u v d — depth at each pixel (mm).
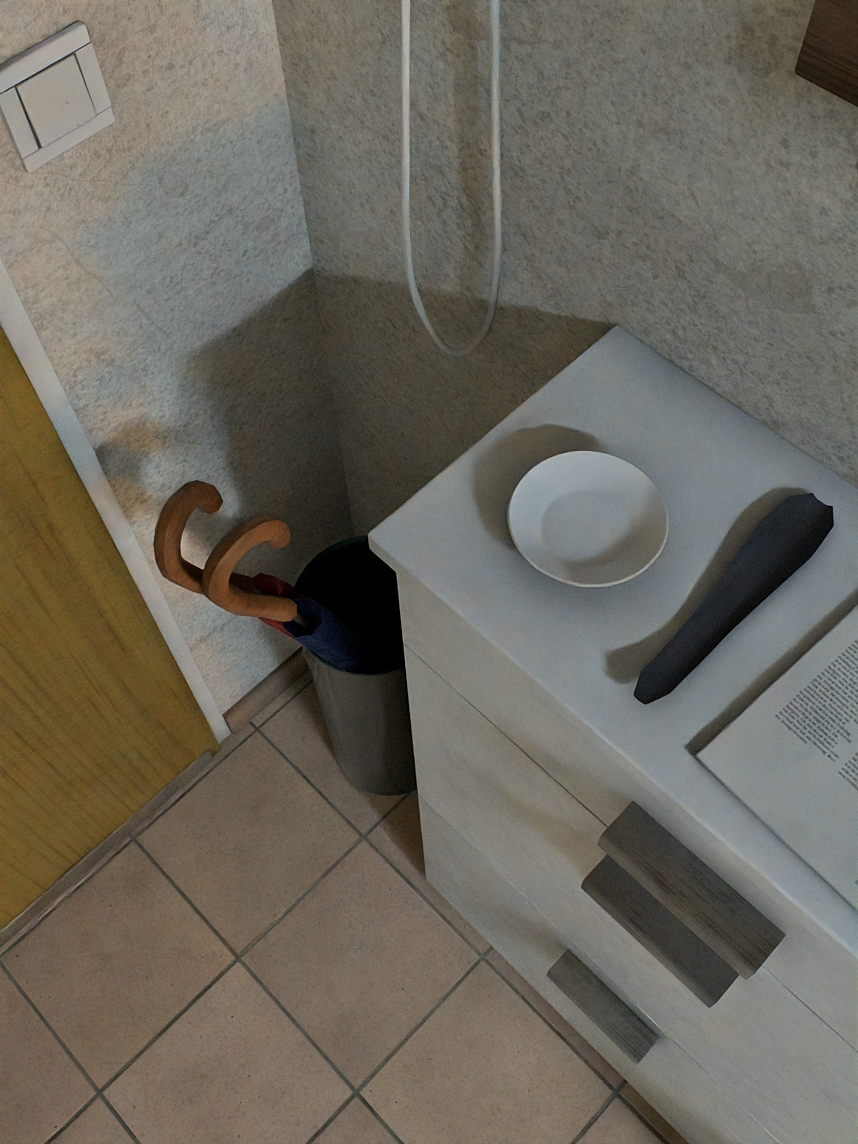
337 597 1483
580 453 768
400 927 1609
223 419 1236
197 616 1468
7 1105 1505
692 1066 1130
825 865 640
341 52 895
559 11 697
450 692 907
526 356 986
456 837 1252
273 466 1373
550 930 1207
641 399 821
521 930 1322
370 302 1138
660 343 836
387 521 773
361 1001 1560
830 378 730
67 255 931
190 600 1429
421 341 1111
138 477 1190
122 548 1239
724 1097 1116
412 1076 1510
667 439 802
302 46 930
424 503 780
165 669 1453
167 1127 1487
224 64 926
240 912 1626
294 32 925
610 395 823
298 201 1100
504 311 965
